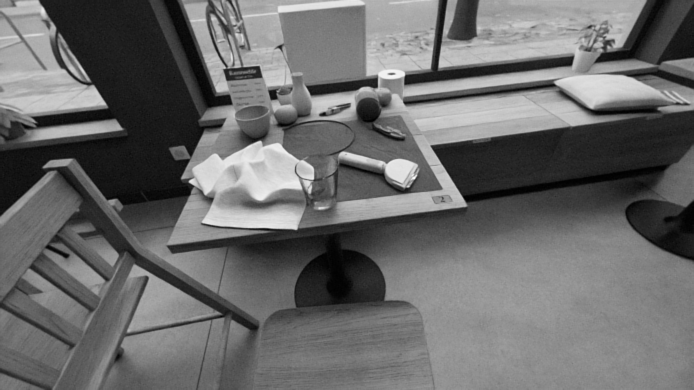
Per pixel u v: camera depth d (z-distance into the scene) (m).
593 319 1.106
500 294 1.203
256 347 1.094
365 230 1.513
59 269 0.496
